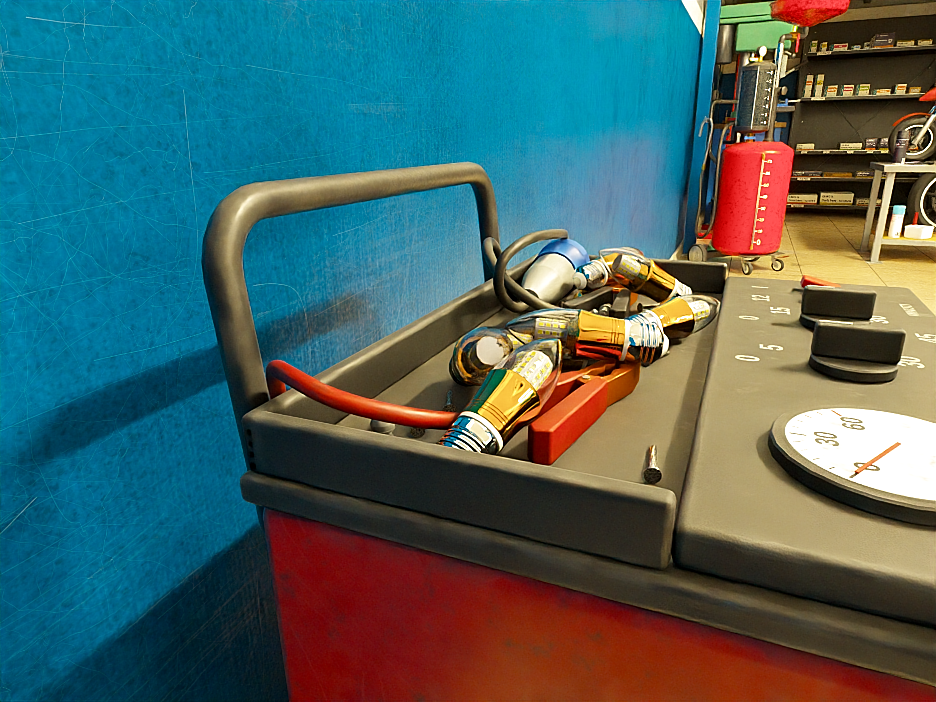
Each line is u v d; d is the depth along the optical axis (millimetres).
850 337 382
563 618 268
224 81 494
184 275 481
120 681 470
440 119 838
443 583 290
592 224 1753
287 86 560
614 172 1950
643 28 2113
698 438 309
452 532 275
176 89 454
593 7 1490
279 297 584
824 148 6347
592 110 1599
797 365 403
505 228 1116
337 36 617
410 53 748
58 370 399
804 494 259
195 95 470
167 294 468
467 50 889
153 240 452
